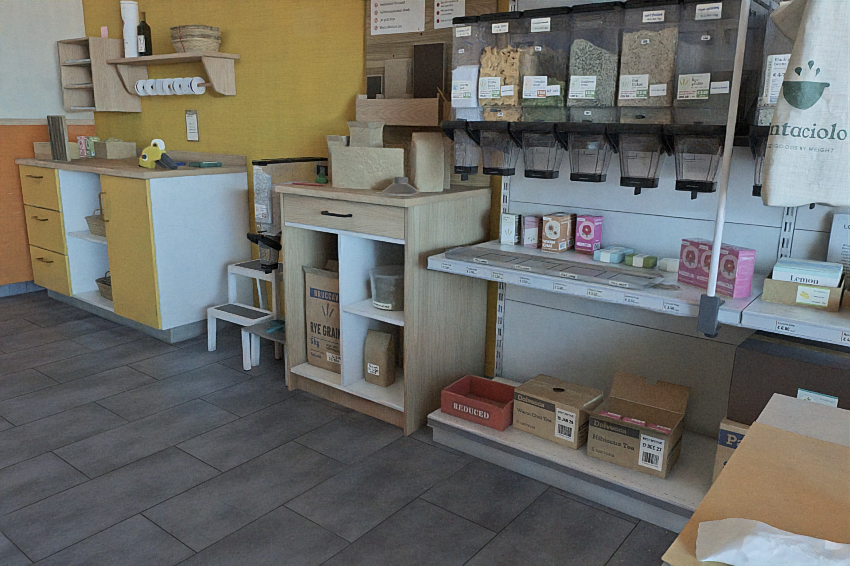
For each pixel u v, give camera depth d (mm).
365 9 2899
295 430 2524
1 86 4119
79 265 3979
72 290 3972
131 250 3406
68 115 4461
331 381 2720
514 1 2405
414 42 2769
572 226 2389
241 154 3662
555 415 2182
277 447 2392
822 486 780
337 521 1958
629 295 1826
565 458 2101
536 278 1999
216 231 3558
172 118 4009
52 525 1919
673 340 2281
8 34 4103
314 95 3228
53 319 3845
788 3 1341
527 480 2195
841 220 1888
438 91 2705
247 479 2178
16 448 2357
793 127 1315
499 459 2272
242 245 3708
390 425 2575
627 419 2077
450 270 2196
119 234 3453
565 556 1814
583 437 2182
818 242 1956
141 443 2407
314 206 2574
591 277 1917
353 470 2243
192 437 2457
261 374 3067
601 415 1978
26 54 4201
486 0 2527
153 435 2468
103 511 1991
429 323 2490
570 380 2561
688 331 2243
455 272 2180
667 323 2283
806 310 1661
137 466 2249
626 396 2197
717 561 640
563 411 2159
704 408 2257
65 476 2180
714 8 1619
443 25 2665
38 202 3998
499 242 2509
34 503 2026
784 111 1327
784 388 1726
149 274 3338
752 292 1831
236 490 2113
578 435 2147
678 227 2201
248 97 3536
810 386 1684
